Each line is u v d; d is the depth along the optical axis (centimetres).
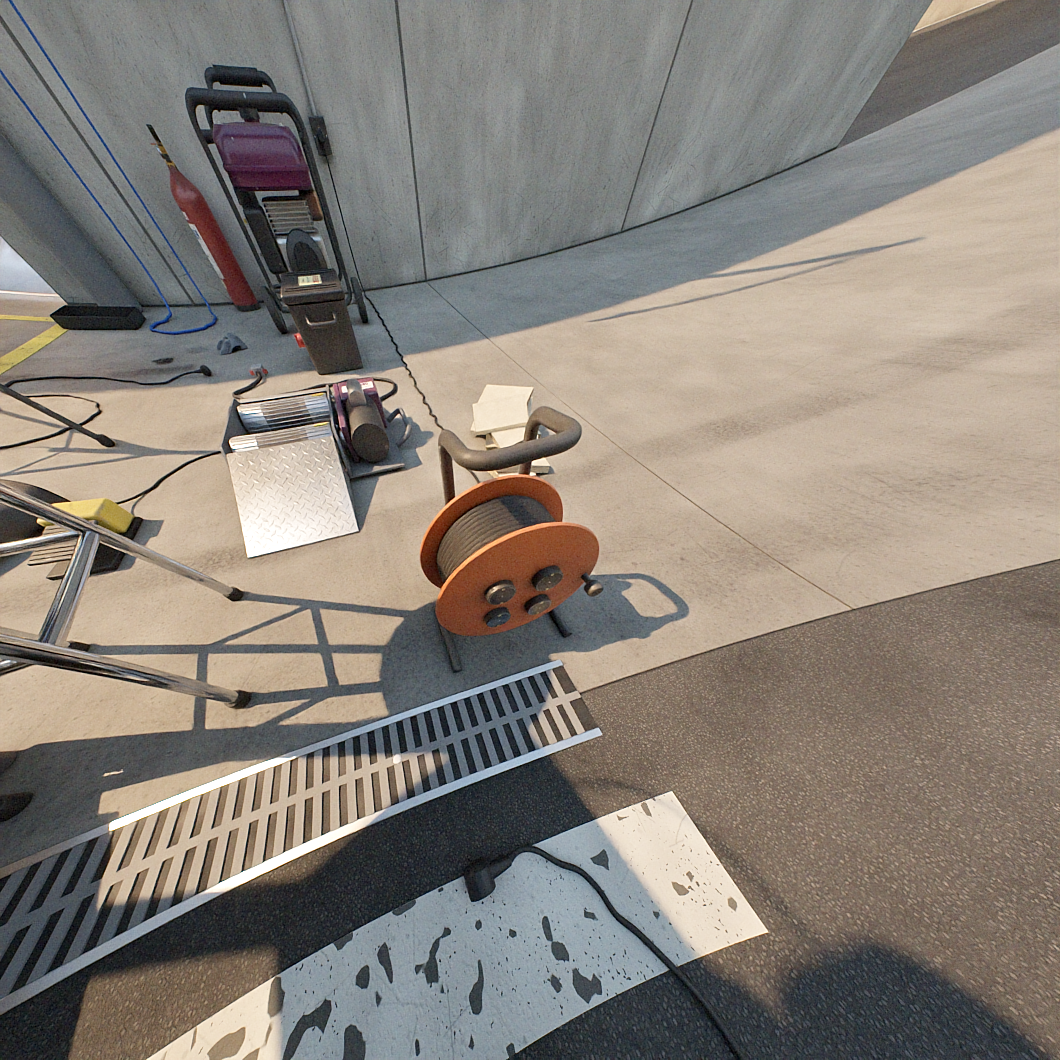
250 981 35.2
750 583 59.4
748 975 33.4
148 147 179.1
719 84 224.6
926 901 36.4
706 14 207.1
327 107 181.8
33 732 52.9
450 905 36.3
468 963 34.0
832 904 35.9
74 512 75.1
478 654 54.4
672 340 131.5
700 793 41.0
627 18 197.0
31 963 38.4
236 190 158.0
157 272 203.5
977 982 34.0
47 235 178.8
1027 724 45.1
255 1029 33.6
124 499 90.8
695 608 56.9
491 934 34.9
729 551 64.3
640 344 133.2
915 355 99.8
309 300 123.3
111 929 38.6
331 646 57.6
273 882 39.0
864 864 37.6
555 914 35.4
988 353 95.0
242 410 94.8
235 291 201.5
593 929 34.8
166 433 114.3
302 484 78.8
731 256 181.6
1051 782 41.9
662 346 129.3
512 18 184.2
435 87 187.2
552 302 180.0
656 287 172.2
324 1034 32.8
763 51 224.3
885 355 102.2
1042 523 62.6
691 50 212.0
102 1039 35.0
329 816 41.9
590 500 77.6
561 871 37.2
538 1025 32.0
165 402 129.9
